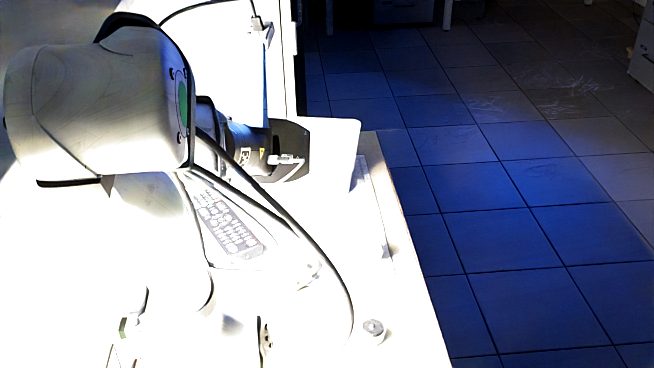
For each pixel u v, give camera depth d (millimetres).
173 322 485
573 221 2207
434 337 727
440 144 2693
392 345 718
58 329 584
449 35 3835
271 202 366
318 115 2952
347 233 893
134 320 728
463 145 2682
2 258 866
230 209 913
